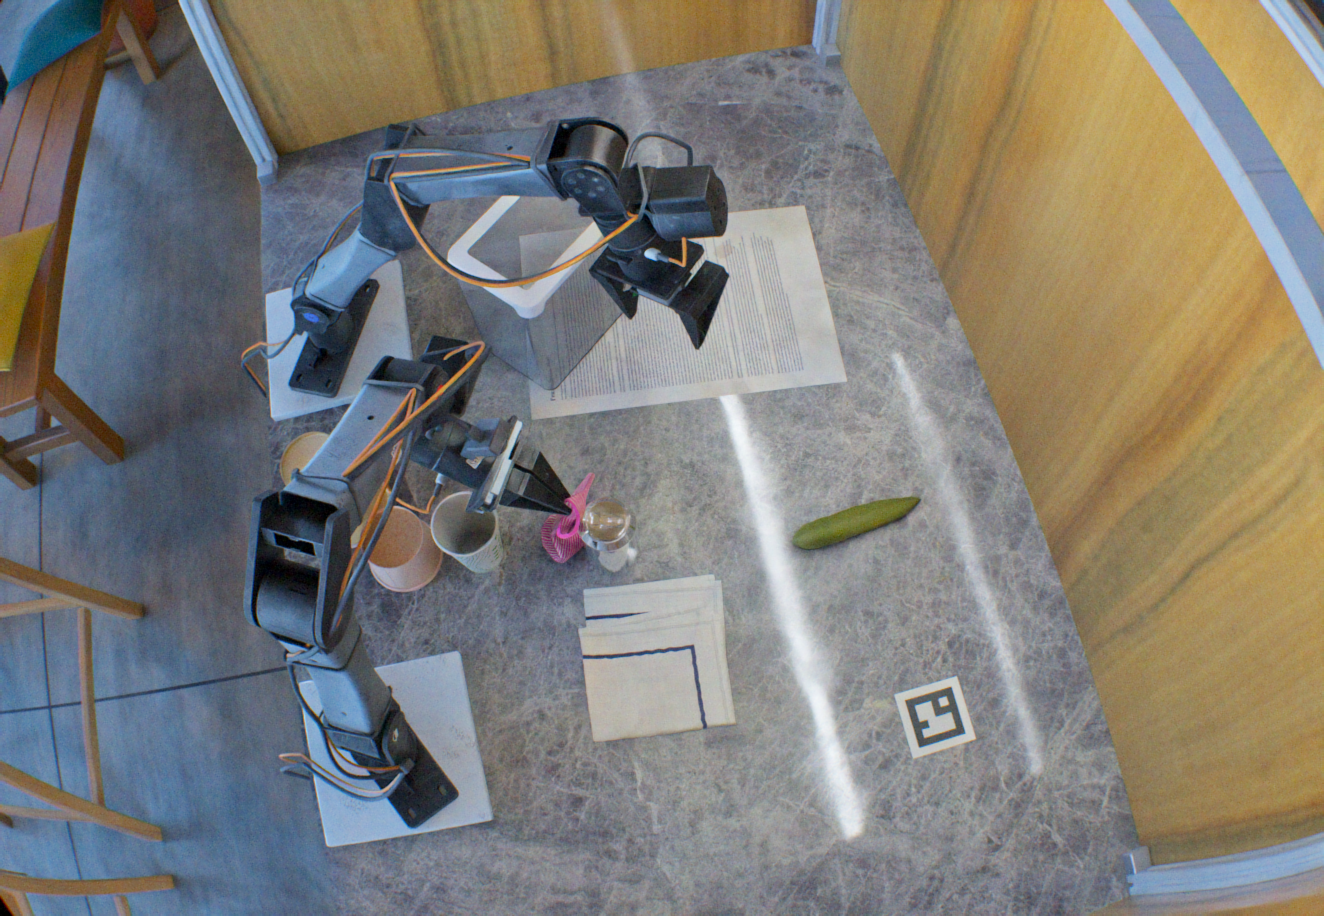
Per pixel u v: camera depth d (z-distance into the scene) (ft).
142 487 6.717
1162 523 3.045
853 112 4.976
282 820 5.775
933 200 4.396
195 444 6.853
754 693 3.801
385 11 4.275
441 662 3.804
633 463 4.194
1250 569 2.547
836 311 4.482
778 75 5.086
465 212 4.738
